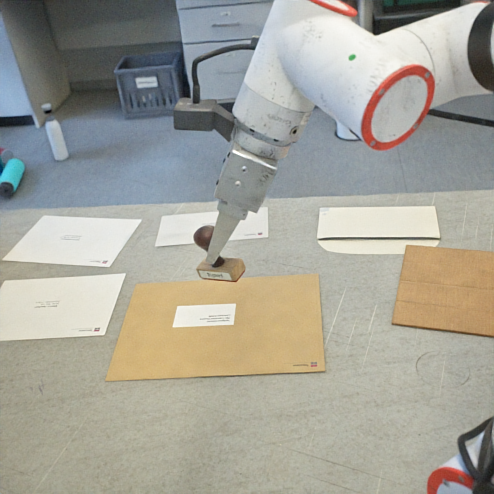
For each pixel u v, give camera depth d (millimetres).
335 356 917
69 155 3493
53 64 4092
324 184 2920
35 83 3839
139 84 3710
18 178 3209
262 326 982
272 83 616
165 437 830
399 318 962
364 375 881
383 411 826
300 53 578
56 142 3382
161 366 935
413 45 549
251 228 1222
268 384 886
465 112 3392
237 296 1051
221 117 661
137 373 929
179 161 3284
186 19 3386
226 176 655
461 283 1015
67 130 3793
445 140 3150
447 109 3450
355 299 1017
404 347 917
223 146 3377
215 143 3419
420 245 1111
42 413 889
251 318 1000
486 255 1068
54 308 1081
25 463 822
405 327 951
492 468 432
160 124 3719
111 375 932
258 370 906
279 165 3126
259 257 1142
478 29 528
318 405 846
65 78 4264
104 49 4168
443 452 767
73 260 1197
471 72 545
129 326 1017
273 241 1180
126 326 1018
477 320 941
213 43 3443
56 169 3362
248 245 1178
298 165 3104
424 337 930
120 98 3765
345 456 776
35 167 3410
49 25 4059
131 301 1071
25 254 1233
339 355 918
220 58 3486
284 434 813
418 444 780
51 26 4069
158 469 791
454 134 3194
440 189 2771
